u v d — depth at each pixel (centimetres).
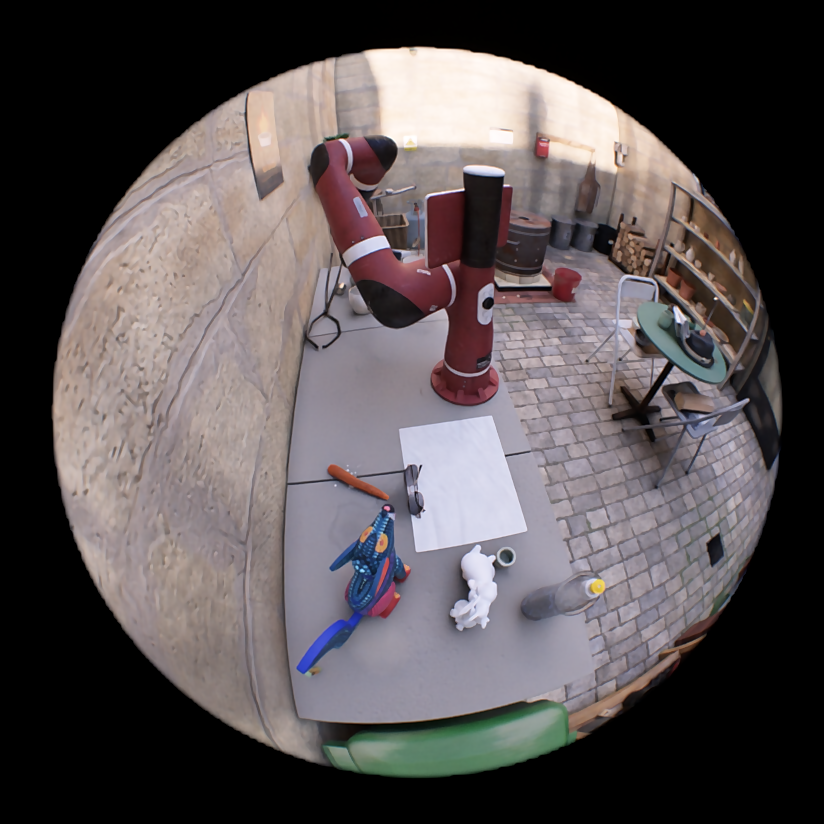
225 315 52.9
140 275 26.4
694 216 190.5
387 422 87.5
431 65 176.6
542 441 180.8
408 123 250.5
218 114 28.6
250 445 59.7
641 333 167.8
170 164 23.7
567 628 52.1
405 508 72.0
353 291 117.6
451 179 314.1
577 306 272.2
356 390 95.2
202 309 43.9
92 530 15.5
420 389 94.6
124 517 21.9
